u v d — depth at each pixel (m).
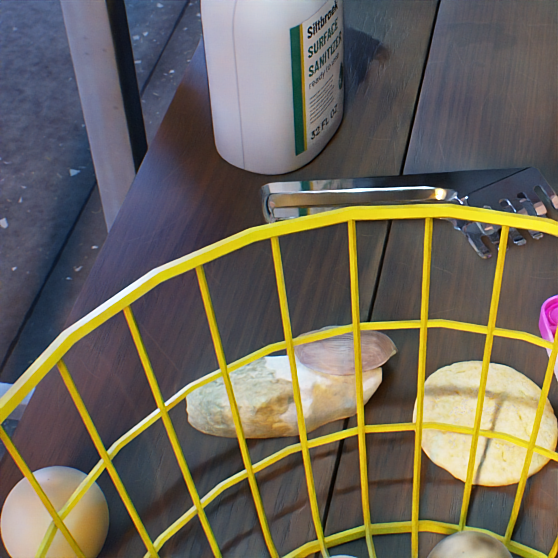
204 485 0.552
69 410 0.576
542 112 0.782
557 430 0.587
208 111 0.753
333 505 0.550
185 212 0.684
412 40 0.830
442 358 0.621
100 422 0.573
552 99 0.794
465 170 0.733
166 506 0.542
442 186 0.681
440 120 0.767
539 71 0.816
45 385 0.586
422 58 0.815
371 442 0.578
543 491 0.566
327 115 0.718
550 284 0.667
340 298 0.646
